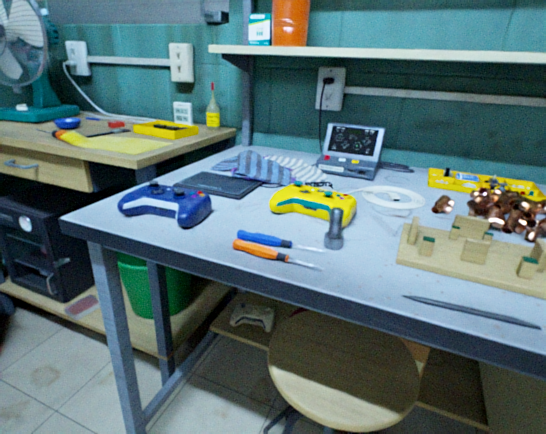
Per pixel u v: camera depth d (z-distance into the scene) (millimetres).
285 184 802
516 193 664
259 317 1206
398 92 937
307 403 618
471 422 923
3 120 1178
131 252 566
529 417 636
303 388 646
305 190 667
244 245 520
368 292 443
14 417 1051
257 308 1256
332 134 931
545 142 861
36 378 1178
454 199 768
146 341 1138
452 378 1043
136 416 864
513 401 716
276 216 650
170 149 891
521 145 883
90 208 654
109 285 689
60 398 1113
